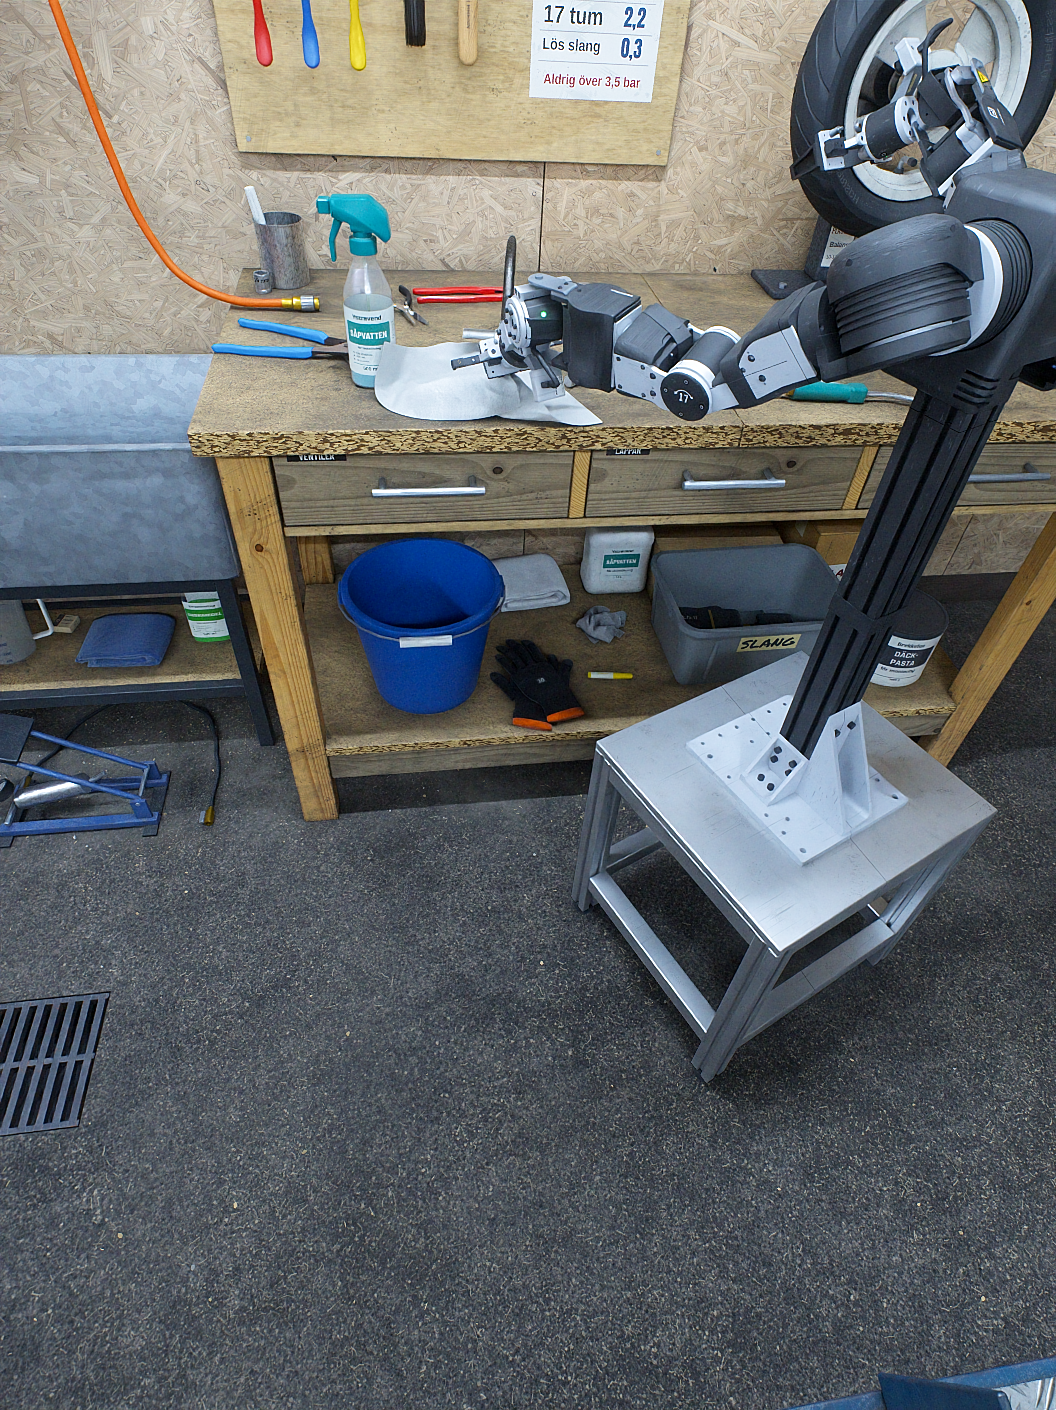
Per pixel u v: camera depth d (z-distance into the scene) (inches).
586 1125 50.60
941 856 49.80
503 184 56.47
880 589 36.25
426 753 62.03
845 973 58.89
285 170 54.10
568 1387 41.65
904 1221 47.82
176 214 55.00
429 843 64.90
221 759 69.86
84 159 52.15
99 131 45.55
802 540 73.48
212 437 40.67
